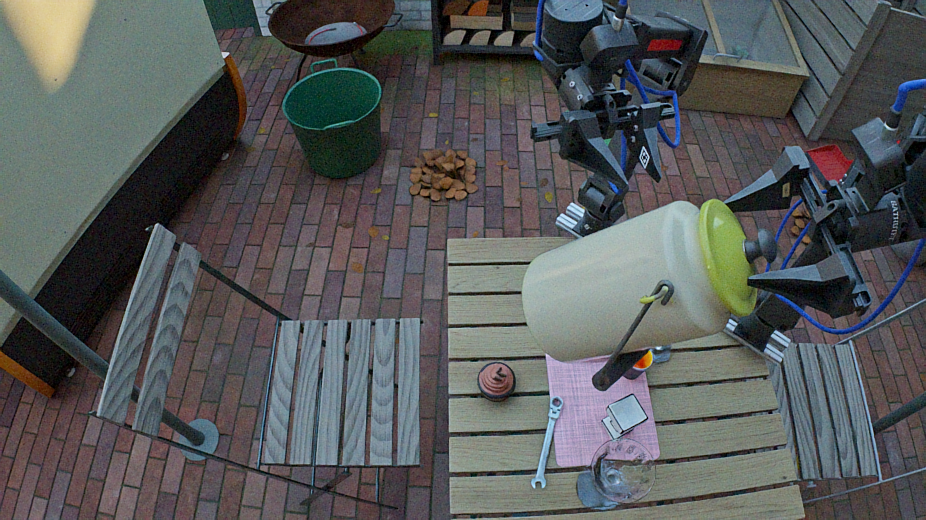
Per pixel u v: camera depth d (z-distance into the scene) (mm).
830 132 2276
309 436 1044
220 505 1386
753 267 411
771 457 793
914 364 1588
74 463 1429
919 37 1761
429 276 1857
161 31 1504
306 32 2400
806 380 1090
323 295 1814
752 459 794
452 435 1526
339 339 1177
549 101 2418
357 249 1926
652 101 814
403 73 2558
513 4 2461
